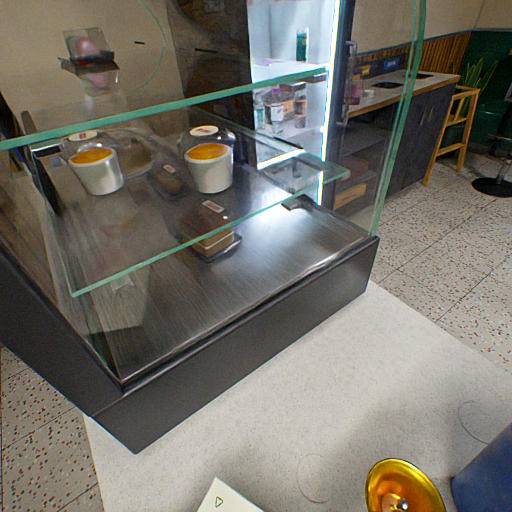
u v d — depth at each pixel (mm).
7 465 1291
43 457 1305
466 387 498
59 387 290
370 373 528
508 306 1733
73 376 293
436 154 2677
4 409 1480
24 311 231
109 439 476
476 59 2944
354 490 406
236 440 462
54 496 1195
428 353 549
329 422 472
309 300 512
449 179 2903
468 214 2445
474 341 1580
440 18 2509
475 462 341
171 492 418
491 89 2948
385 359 546
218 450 454
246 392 518
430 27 2495
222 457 446
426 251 2141
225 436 468
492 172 2948
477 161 3150
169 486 424
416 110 2121
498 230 2262
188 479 428
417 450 436
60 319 259
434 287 1881
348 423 469
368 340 578
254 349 487
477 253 2088
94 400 329
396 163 2342
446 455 428
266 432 468
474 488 340
